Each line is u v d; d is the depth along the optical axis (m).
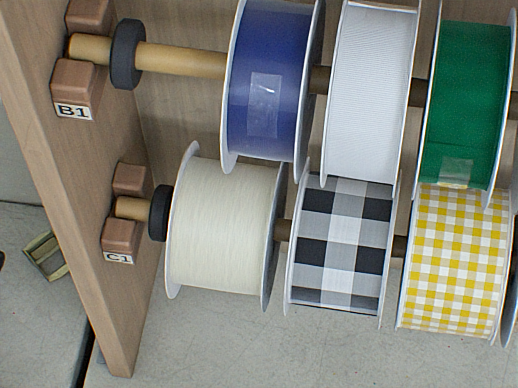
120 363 1.023
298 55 0.654
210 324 1.081
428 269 0.816
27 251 1.110
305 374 1.060
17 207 1.134
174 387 1.054
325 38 0.808
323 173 0.681
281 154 0.681
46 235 1.115
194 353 1.068
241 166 0.862
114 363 1.026
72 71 0.689
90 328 1.119
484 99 0.645
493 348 1.070
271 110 0.658
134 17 0.821
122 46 0.680
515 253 0.853
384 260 0.822
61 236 0.812
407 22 0.662
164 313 1.086
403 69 0.646
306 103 0.679
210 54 0.690
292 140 0.667
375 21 0.662
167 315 1.085
